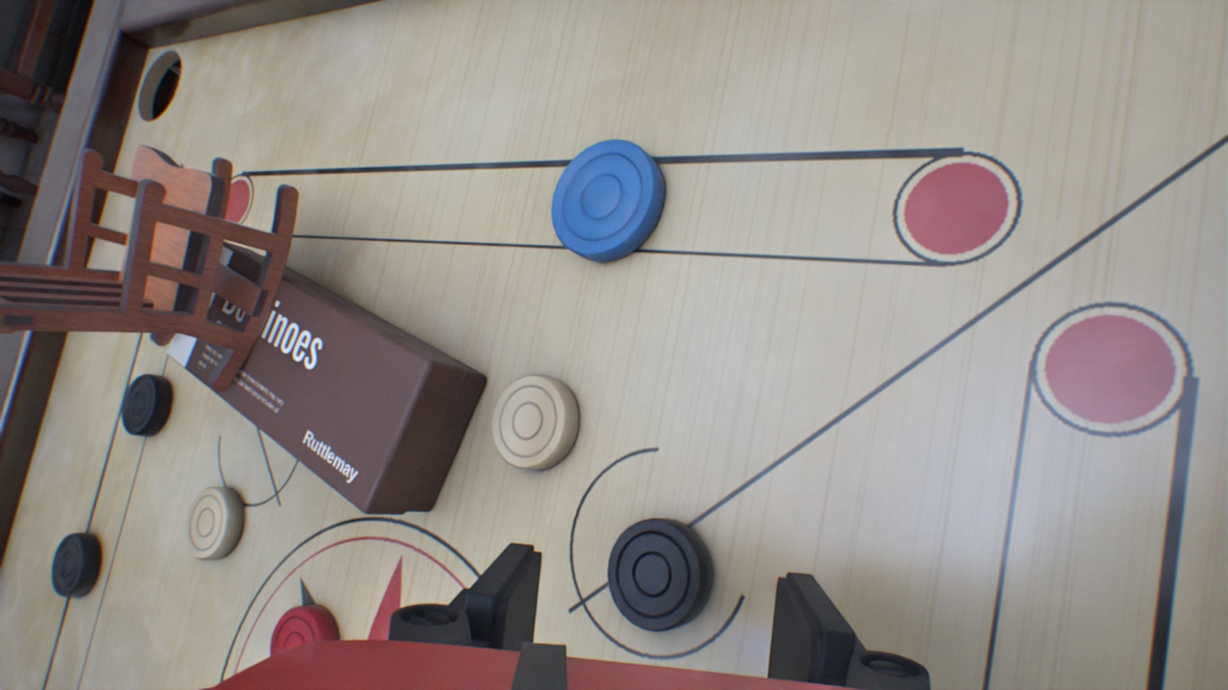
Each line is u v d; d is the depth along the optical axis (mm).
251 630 292
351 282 302
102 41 428
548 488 234
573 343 240
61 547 361
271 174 347
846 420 192
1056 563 163
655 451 218
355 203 311
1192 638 149
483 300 264
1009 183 183
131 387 358
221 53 394
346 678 75
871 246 197
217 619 304
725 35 234
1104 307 168
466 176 281
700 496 208
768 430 202
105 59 422
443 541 251
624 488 221
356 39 334
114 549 352
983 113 189
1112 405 163
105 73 422
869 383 191
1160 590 153
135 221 232
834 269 201
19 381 403
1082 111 178
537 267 254
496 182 272
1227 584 148
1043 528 165
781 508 196
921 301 188
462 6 301
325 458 244
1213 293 158
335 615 270
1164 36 172
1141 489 158
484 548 242
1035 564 165
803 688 86
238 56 384
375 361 241
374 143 313
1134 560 156
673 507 211
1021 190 181
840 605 184
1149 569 154
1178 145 166
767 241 213
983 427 175
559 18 272
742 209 219
